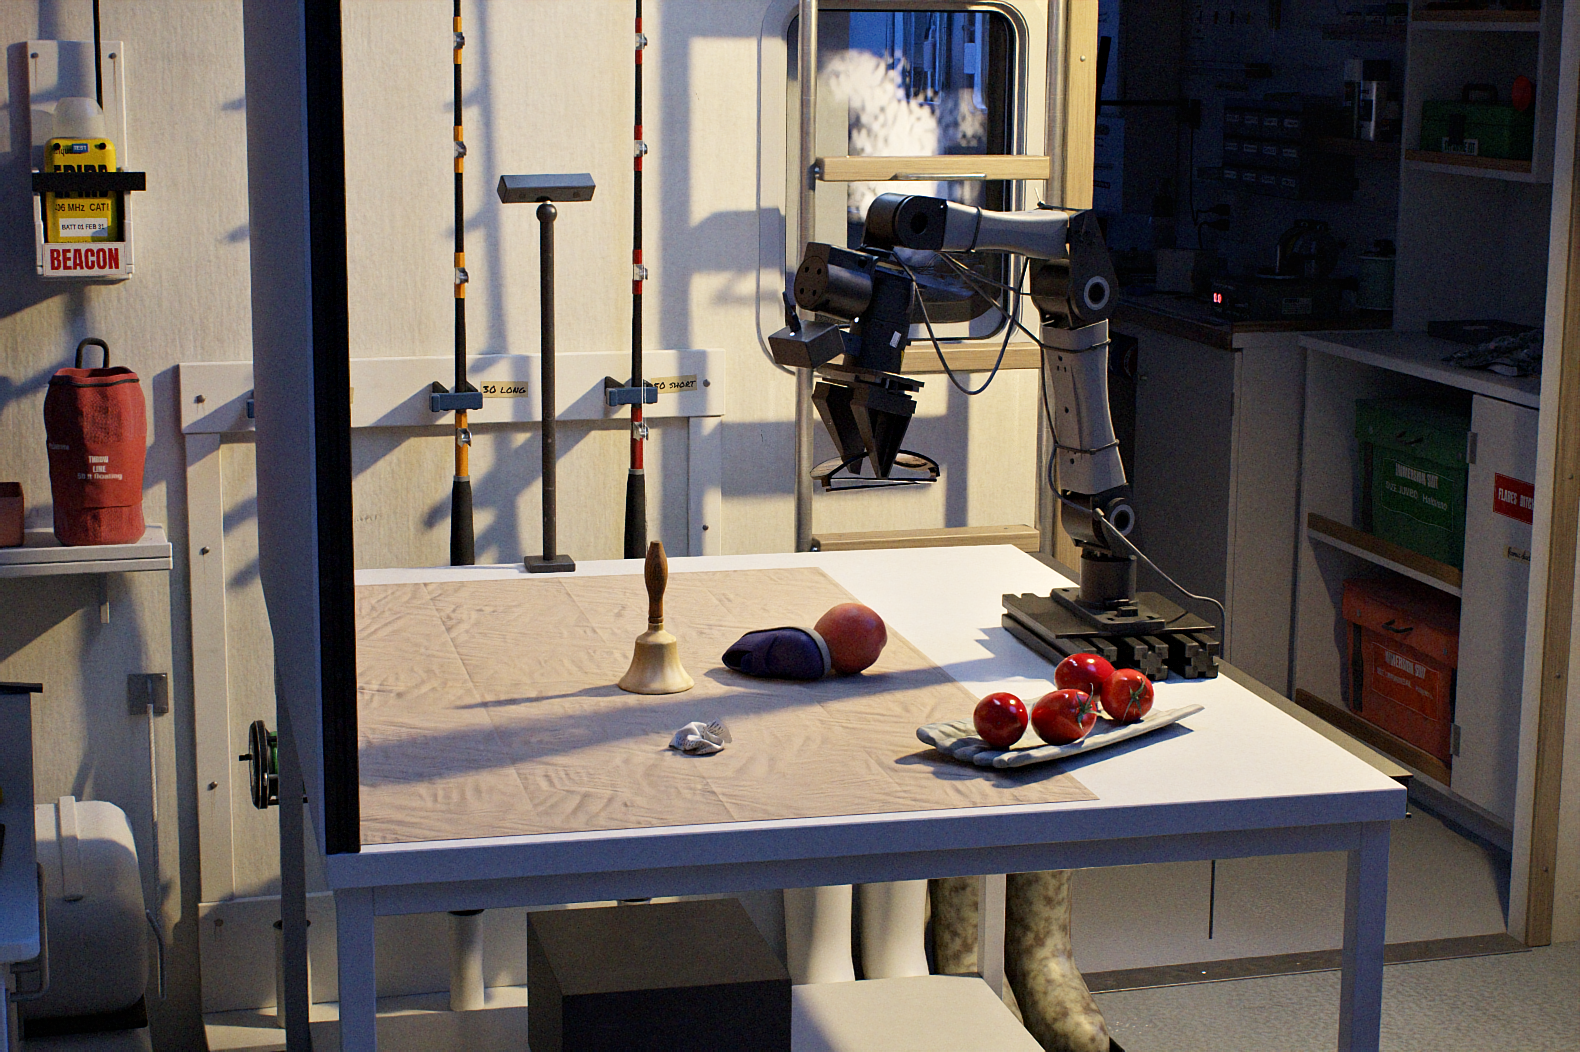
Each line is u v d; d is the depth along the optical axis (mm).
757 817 2453
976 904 4107
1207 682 2967
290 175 2395
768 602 3348
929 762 2638
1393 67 6225
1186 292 6564
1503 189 5793
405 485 3945
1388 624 5554
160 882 3953
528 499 3999
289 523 2643
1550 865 4594
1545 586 4516
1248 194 7015
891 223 2818
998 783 2568
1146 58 7345
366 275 3873
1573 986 4430
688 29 3936
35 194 3628
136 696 3888
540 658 3049
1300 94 6680
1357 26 6133
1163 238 7216
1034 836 2487
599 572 3523
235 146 3789
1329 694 5903
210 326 3826
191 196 3785
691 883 2428
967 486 4188
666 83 3941
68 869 3485
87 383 3613
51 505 3811
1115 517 3031
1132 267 7220
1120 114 7356
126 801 3917
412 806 2478
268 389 3013
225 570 3895
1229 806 2527
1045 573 3539
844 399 2862
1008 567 3576
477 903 2385
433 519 3965
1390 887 4929
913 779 2579
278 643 2994
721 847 2418
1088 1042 4034
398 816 2447
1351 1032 2615
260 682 3939
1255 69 6811
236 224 3810
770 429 4083
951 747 2632
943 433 4161
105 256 3656
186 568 3879
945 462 4170
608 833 2404
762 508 4102
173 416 3835
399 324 3899
